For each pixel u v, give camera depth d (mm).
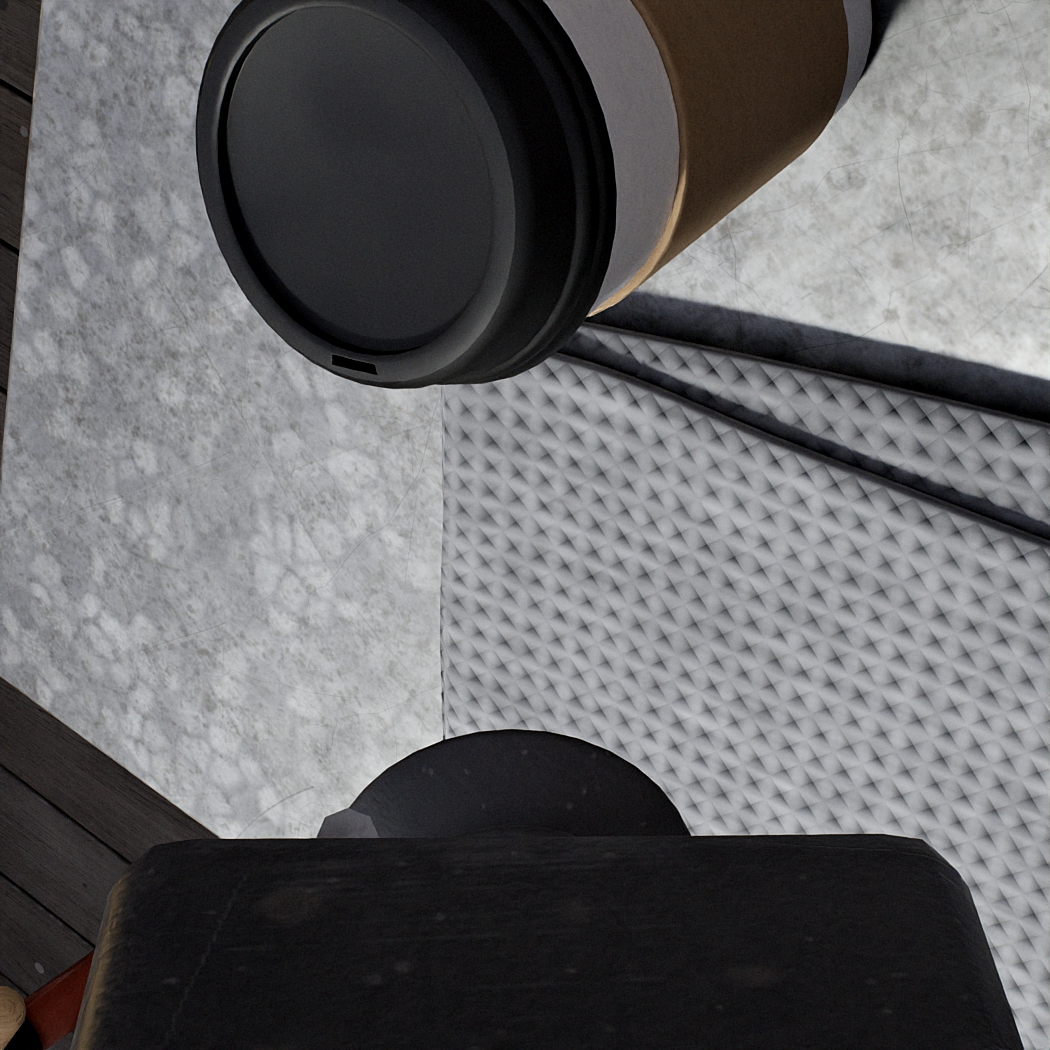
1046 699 388
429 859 82
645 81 303
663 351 411
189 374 502
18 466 553
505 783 145
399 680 501
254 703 534
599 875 81
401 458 473
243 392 494
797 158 388
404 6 287
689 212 319
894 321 389
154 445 519
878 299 389
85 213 502
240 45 305
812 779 426
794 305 400
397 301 307
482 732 146
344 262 310
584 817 145
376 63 295
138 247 496
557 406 425
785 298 401
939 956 77
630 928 78
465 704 473
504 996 75
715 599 423
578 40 293
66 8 480
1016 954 413
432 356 304
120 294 506
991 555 382
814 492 399
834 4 349
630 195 301
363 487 483
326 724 521
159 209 487
